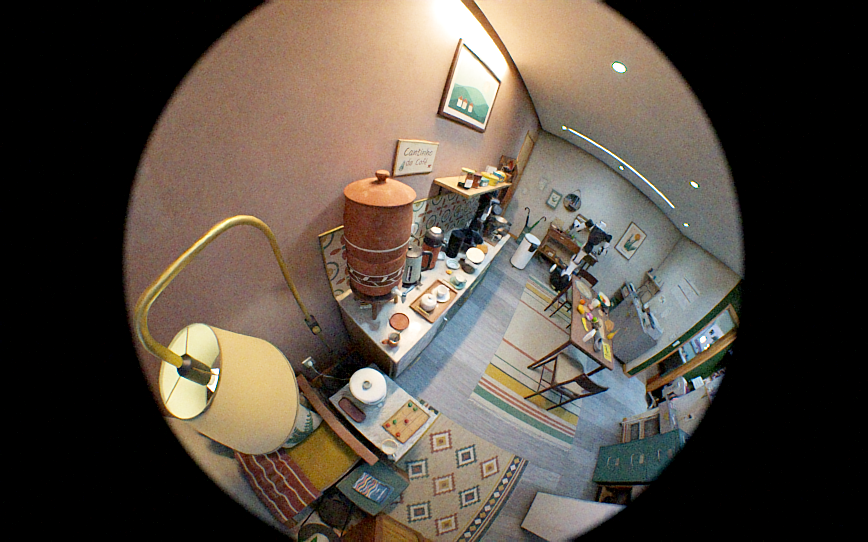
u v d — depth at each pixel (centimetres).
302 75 21.5
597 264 287.5
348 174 56.6
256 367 18.6
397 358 73.5
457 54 45.3
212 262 26.8
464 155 111.0
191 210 16.4
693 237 87.1
